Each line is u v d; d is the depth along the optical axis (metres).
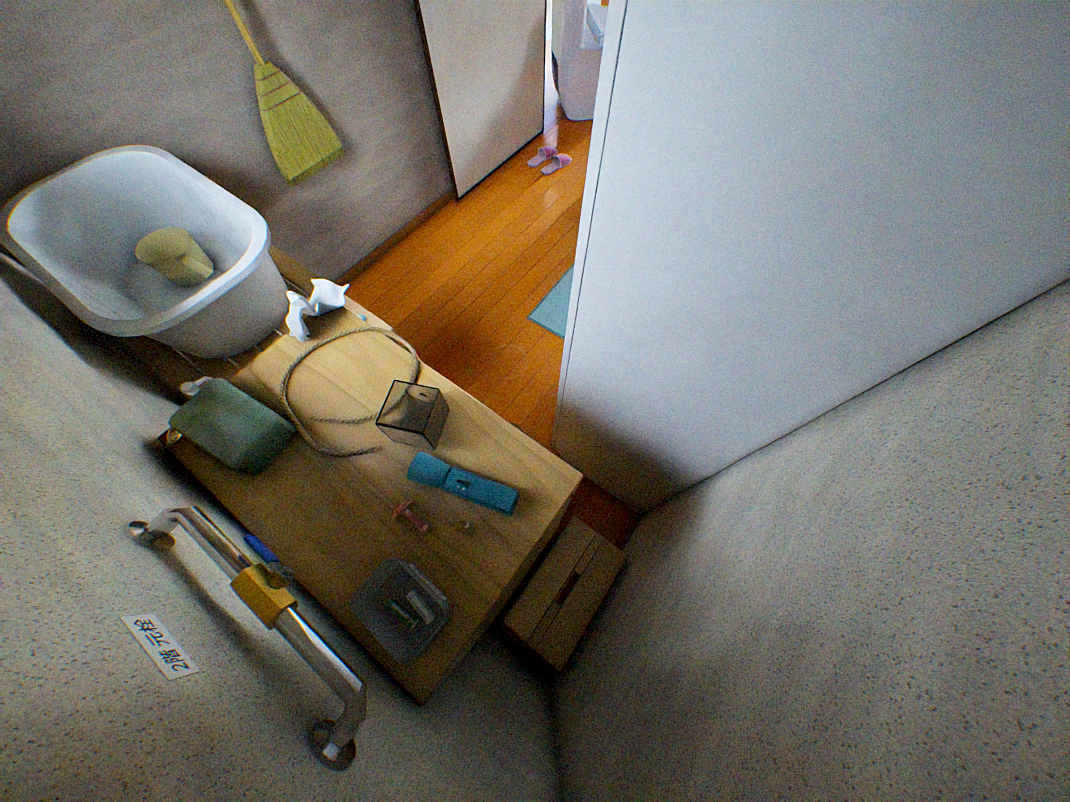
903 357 0.409
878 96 0.278
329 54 1.340
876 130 0.292
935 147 0.280
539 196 2.236
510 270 1.989
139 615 0.303
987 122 0.257
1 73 0.855
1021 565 0.203
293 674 0.371
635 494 1.307
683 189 0.417
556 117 2.570
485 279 1.962
